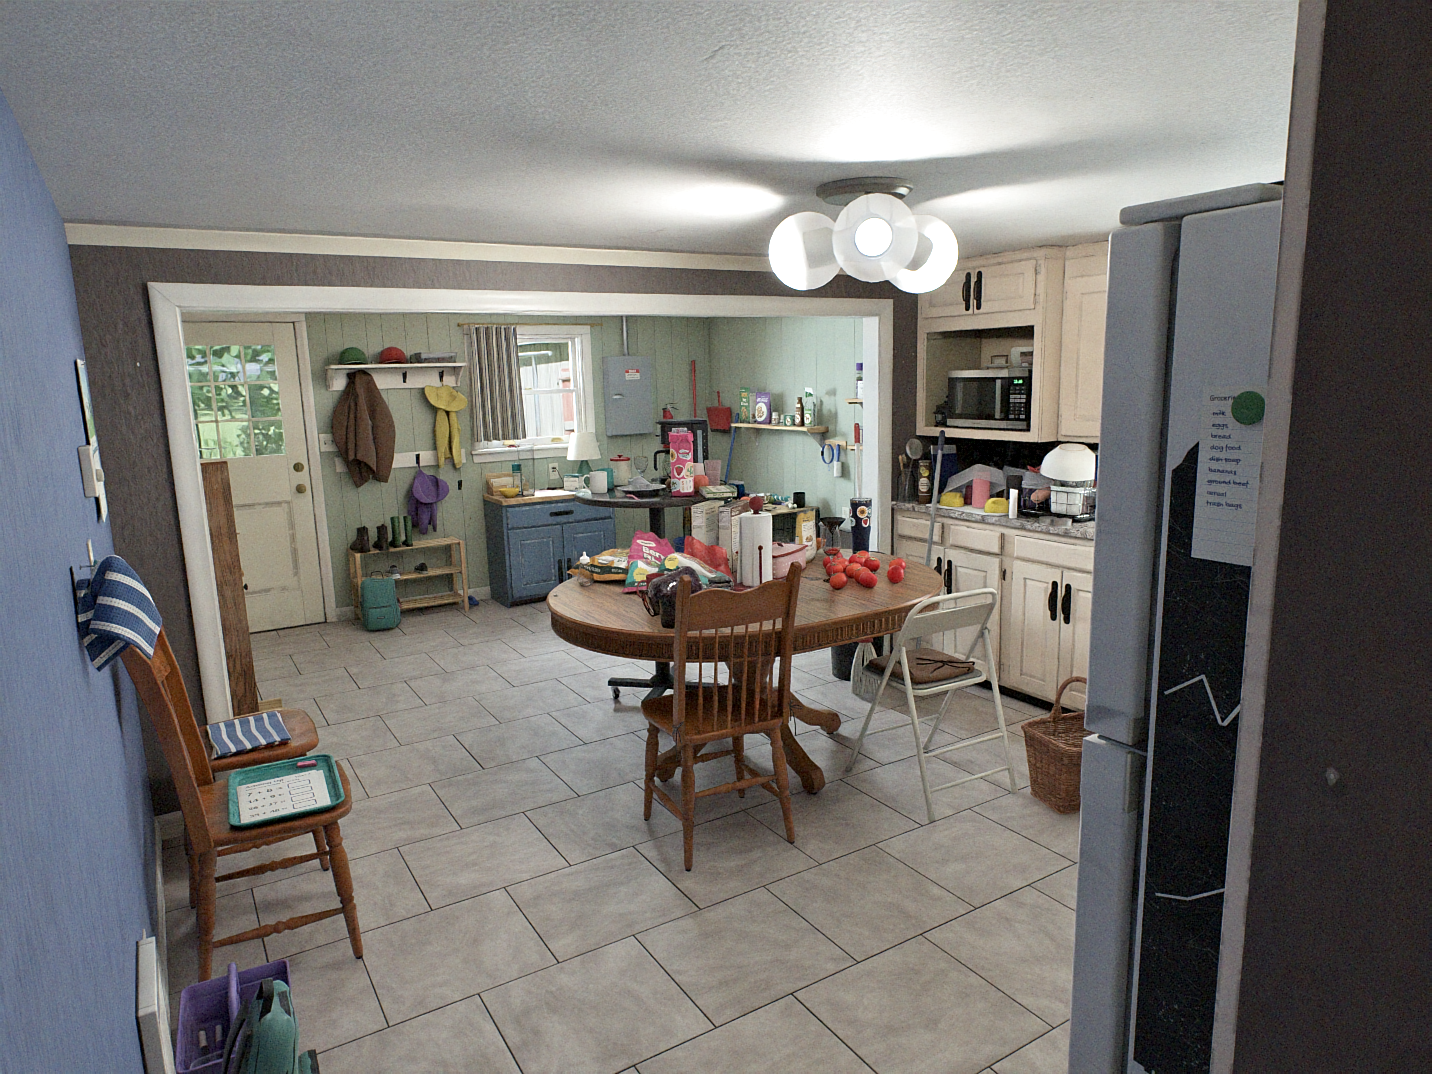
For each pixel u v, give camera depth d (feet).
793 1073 7.010
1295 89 2.082
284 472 19.649
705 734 9.788
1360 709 2.121
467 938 8.813
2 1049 2.203
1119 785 3.388
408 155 7.049
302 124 6.125
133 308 10.028
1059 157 7.742
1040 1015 7.558
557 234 11.183
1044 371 13.958
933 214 10.478
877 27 4.665
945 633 15.492
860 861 9.994
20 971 2.519
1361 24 1.959
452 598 21.249
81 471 7.051
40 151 6.629
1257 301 2.770
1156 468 3.172
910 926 8.808
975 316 14.860
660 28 4.597
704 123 6.376
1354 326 2.038
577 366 22.899
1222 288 2.853
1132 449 3.180
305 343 19.453
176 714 8.658
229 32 4.493
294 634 19.660
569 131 6.486
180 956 8.658
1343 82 2.000
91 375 9.917
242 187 8.026
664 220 10.376
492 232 10.890
